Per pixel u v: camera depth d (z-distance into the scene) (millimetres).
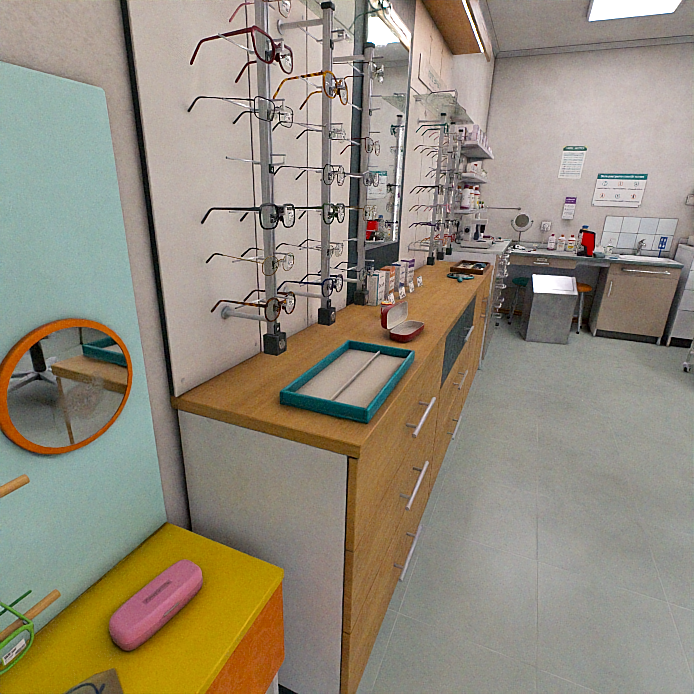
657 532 1673
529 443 2261
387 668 1155
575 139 4146
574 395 2850
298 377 902
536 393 2860
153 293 788
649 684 1138
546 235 4494
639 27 3468
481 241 3036
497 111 4330
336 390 902
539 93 4148
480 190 4613
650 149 3946
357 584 863
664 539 1639
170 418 880
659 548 1594
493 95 4302
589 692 1115
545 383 3025
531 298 3860
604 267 4158
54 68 574
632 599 1383
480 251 2968
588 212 4285
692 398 2868
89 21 607
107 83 645
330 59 951
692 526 1711
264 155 800
